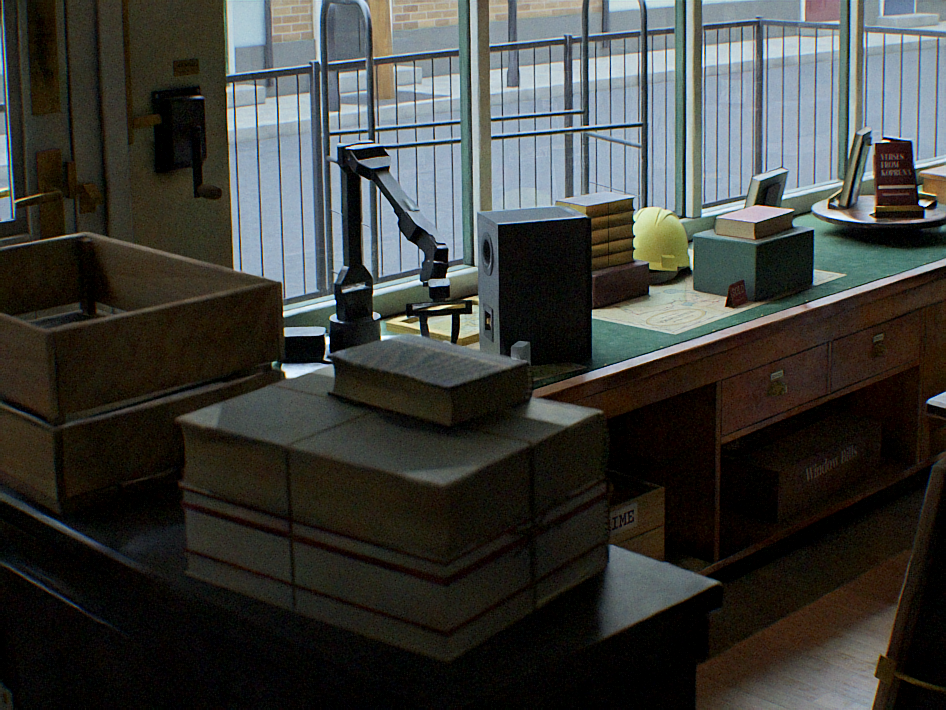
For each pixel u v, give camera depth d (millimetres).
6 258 1837
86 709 1487
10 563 1557
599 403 3869
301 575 1276
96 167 3593
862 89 5912
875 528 4762
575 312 3924
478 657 1202
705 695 3787
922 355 4921
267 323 1631
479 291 4010
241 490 1304
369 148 3841
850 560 4537
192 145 3673
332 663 1196
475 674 1175
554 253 3880
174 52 3693
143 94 3649
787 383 4417
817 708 3705
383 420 1317
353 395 1368
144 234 3701
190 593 1324
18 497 1541
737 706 3729
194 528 1345
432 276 3698
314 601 1272
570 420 1307
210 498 1326
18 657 1578
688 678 1326
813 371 4501
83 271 1898
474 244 4649
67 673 1504
